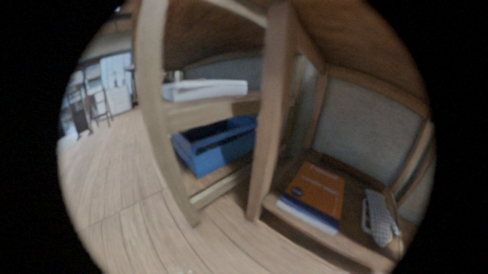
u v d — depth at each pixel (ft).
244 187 2.042
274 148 0.884
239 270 0.911
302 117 2.354
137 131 3.748
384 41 0.264
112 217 0.988
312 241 1.189
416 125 0.692
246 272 0.894
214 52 2.728
